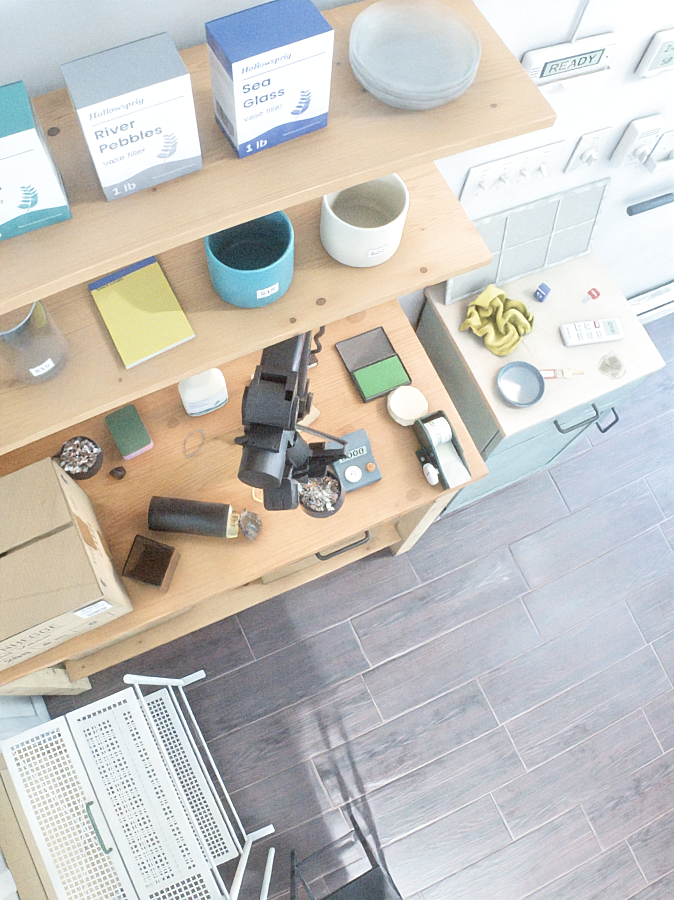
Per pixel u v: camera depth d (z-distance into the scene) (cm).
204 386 140.3
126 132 62.7
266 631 225.8
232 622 225.8
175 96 61.4
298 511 146.1
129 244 68.8
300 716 218.8
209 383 140.3
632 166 154.8
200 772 184.1
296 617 227.8
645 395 260.6
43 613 112.1
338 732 218.2
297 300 101.8
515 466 210.8
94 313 99.0
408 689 223.7
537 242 162.7
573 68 108.5
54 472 119.1
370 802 212.5
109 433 147.8
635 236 195.3
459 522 241.0
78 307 99.1
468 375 166.7
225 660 222.1
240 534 143.8
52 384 95.4
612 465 251.2
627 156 142.6
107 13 69.7
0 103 57.5
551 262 171.4
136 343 97.2
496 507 243.5
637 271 224.1
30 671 132.5
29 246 68.0
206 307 100.5
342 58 78.1
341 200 104.9
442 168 125.4
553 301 169.8
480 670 227.0
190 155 69.3
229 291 97.1
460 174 129.6
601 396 170.0
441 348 175.5
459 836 211.1
